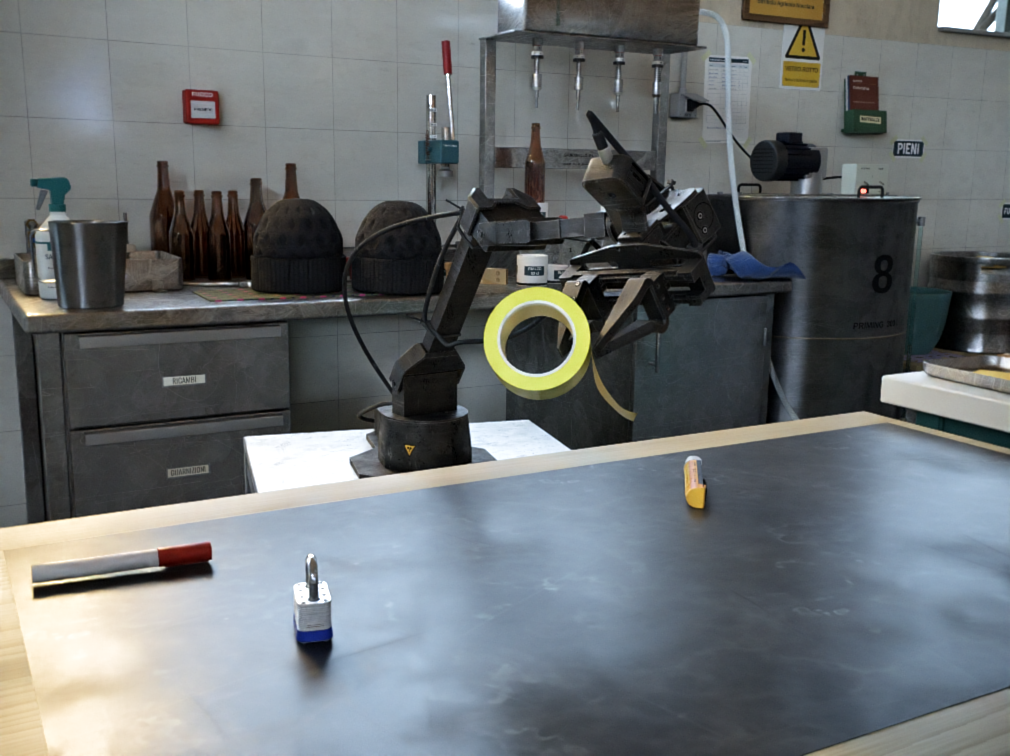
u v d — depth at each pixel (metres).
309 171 2.990
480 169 3.024
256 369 2.271
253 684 0.680
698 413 2.908
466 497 1.077
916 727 0.643
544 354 3.177
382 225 2.410
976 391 1.413
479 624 0.774
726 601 0.824
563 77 3.338
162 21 2.733
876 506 1.070
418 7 3.063
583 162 3.167
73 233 2.064
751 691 0.681
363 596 0.822
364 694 0.669
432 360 1.422
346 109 3.011
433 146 2.914
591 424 2.978
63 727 0.627
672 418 2.866
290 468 1.475
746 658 0.727
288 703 0.657
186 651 0.726
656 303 0.901
